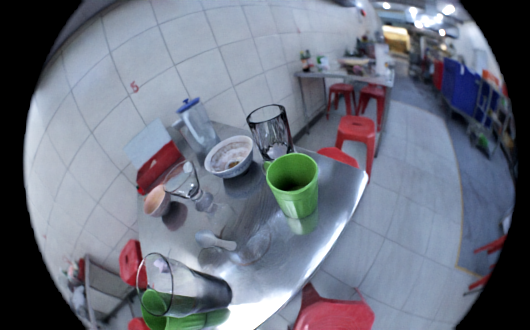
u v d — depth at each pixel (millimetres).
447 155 782
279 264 210
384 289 445
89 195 351
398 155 1083
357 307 244
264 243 246
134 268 389
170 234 304
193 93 719
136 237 647
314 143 1555
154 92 549
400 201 799
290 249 226
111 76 318
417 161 944
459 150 699
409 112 1477
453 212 453
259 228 272
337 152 763
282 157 255
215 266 227
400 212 744
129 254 457
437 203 604
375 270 564
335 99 1817
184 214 345
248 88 974
